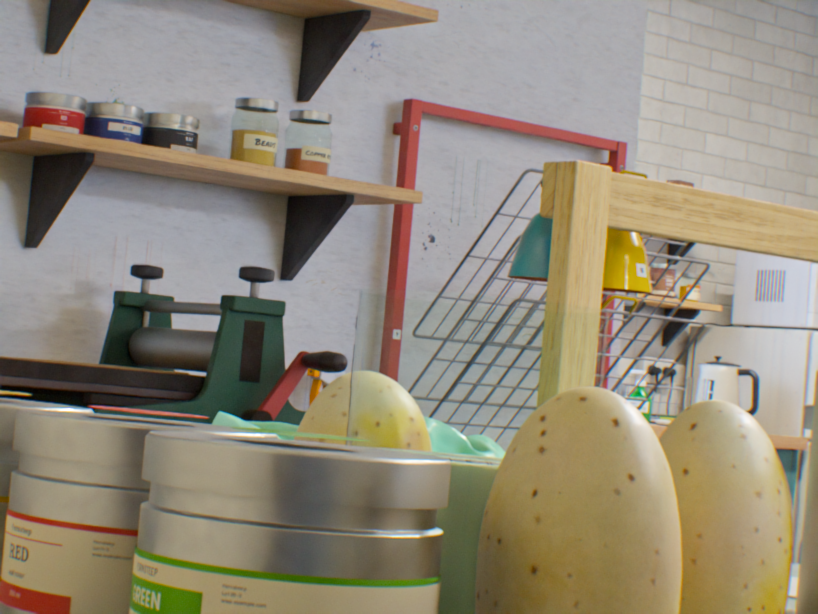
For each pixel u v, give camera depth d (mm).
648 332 6735
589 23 3698
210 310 2815
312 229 3220
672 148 6817
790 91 7188
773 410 6464
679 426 664
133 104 3118
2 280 2983
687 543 642
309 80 3276
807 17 7249
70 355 3051
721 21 6969
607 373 3414
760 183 7087
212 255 3204
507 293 3575
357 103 3377
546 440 568
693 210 1667
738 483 645
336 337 3350
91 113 2932
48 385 2581
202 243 3193
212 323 3204
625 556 550
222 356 2704
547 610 552
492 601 567
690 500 645
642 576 551
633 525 552
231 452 518
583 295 1558
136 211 3121
